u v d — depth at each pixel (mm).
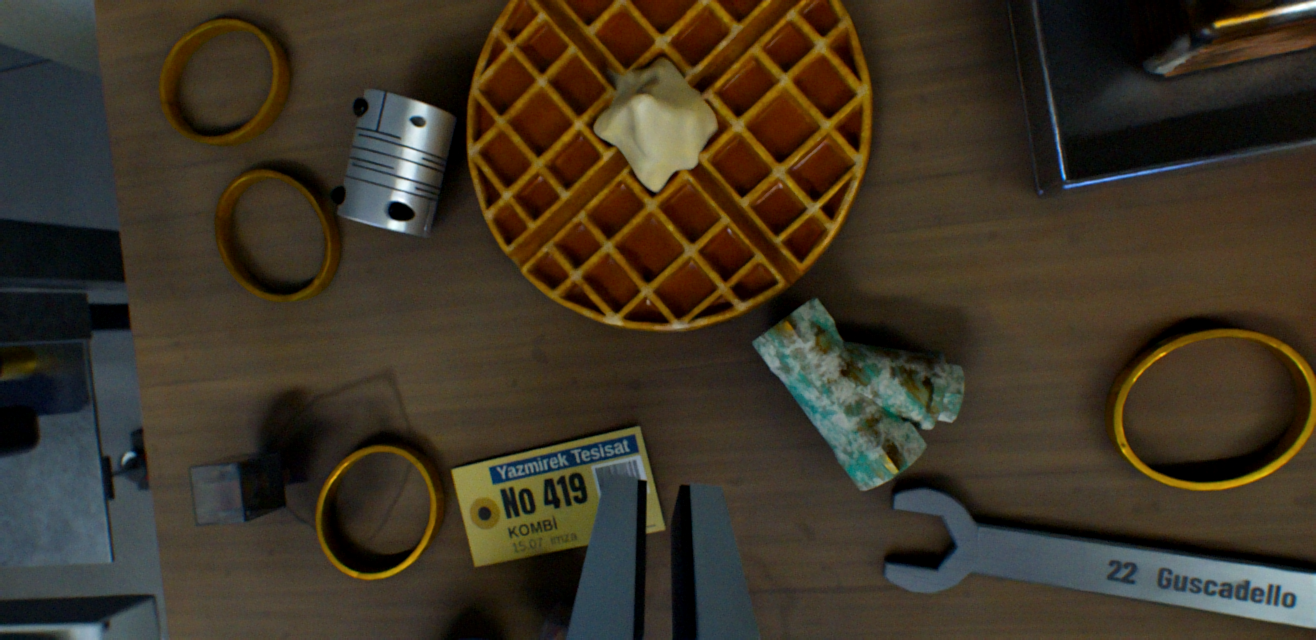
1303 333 270
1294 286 270
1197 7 232
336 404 354
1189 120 272
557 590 334
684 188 303
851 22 284
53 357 545
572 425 330
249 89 359
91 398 540
